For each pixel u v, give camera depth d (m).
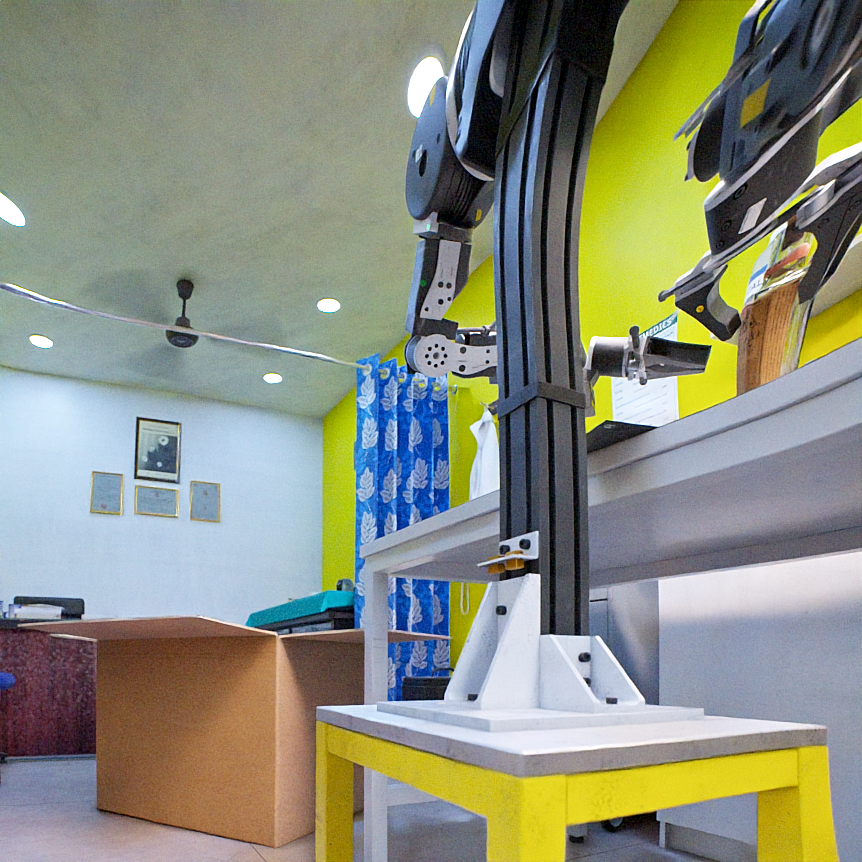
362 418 3.063
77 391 4.314
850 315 1.615
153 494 4.545
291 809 1.656
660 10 2.229
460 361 0.805
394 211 2.681
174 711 1.803
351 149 2.398
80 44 2.265
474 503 1.002
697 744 0.389
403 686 2.900
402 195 2.594
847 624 1.169
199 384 4.501
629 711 0.483
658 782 0.376
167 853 1.545
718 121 0.624
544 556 0.530
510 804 0.339
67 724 3.133
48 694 3.095
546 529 0.532
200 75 2.244
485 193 0.699
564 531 0.540
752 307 0.709
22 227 2.873
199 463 4.711
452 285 0.755
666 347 0.767
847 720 1.168
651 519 1.008
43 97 2.409
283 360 4.147
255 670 1.643
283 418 5.018
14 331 3.673
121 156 2.501
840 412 0.527
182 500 4.651
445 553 1.128
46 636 3.095
